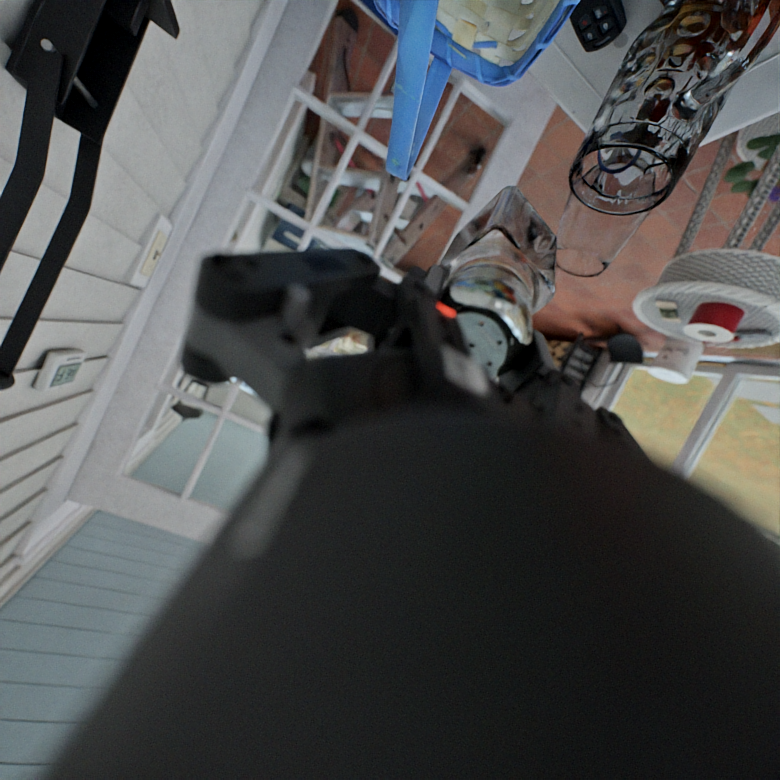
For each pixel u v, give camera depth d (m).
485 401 0.063
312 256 0.088
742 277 0.843
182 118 0.770
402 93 0.237
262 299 0.069
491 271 0.138
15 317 0.493
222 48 0.810
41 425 0.797
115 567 1.389
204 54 0.762
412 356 0.080
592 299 2.680
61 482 1.013
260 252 0.077
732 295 0.826
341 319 0.111
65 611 1.150
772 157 0.861
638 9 0.335
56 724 0.893
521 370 0.136
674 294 0.923
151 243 0.867
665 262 1.935
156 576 1.438
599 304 2.700
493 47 0.319
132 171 0.693
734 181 1.021
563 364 3.392
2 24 0.367
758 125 0.982
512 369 0.145
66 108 0.462
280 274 0.074
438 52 0.320
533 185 1.847
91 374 0.917
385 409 0.062
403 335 0.095
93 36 0.457
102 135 0.476
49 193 0.510
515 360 0.135
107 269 0.765
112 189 0.649
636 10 0.336
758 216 1.455
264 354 0.066
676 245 1.786
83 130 0.470
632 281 2.233
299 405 0.055
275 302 0.073
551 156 1.624
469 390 0.063
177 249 1.046
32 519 0.990
